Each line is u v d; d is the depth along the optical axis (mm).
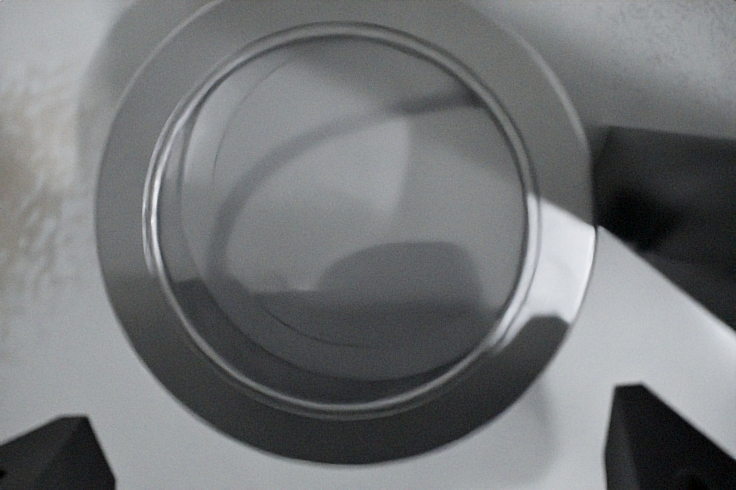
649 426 123
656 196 140
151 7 206
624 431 123
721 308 95
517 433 212
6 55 210
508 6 199
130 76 208
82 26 208
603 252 205
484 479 215
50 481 116
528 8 199
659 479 116
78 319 217
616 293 206
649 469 117
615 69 199
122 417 220
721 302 96
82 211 214
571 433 211
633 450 120
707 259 106
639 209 148
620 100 200
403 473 216
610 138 196
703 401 208
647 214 142
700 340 206
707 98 199
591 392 210
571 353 209
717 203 109
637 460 119
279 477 219
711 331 206
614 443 130
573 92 201
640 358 208
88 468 131
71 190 213
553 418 211
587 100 201
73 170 212
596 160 203
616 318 207
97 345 218
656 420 124
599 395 210
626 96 200
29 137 212
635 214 149
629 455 121
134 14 206
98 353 218
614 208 167
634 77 199
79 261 215
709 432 209
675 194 130
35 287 217
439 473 215
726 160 112
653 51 198
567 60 200
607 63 199
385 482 217
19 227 215
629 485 121
